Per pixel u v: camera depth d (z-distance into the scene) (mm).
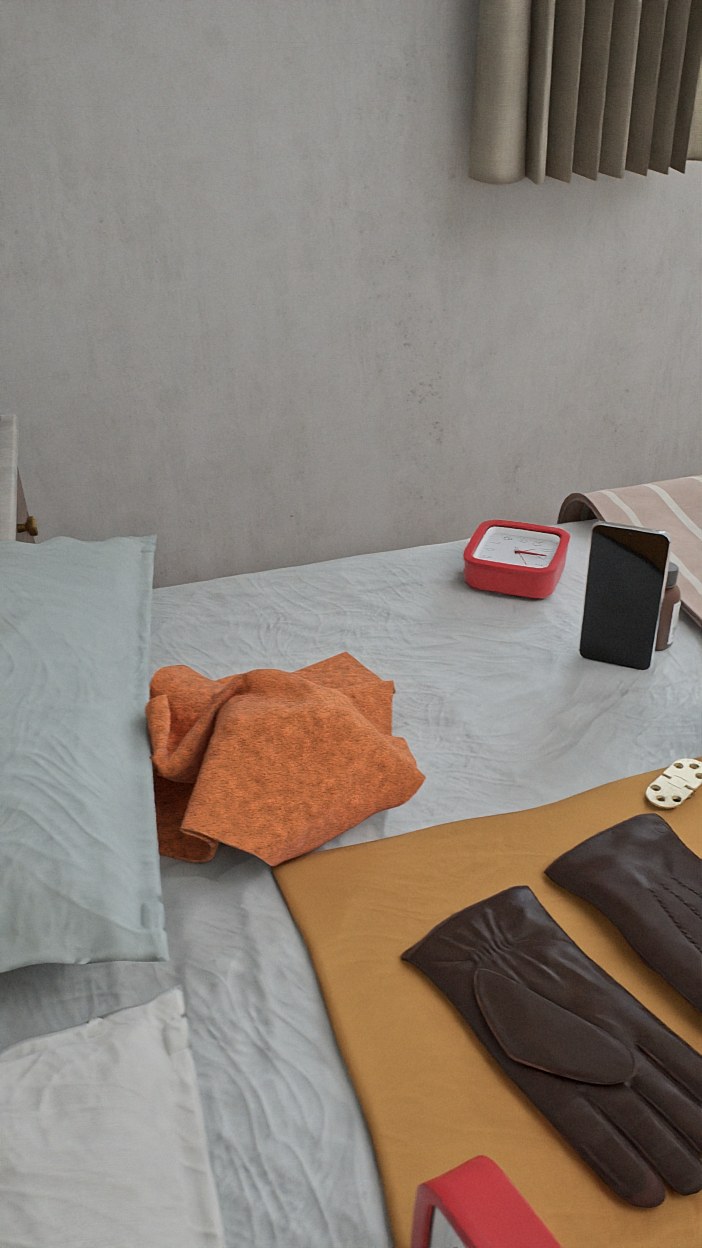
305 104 1691
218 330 1850
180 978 781
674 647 1121
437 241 1865
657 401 2161
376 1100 685
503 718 1033
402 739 967
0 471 1475
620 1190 623
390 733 1006
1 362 1785
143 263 1758
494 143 1660
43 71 1574
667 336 2086
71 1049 628
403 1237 612
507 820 901
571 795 934
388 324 1924
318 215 1789
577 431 2150
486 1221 507
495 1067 704
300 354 1912
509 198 1857
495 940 778
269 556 2122
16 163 1630
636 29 1576
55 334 1783
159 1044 646
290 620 1198
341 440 2025
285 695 873
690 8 1633
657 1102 668
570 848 871
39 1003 767
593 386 2103
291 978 776
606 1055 683
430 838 886
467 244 1882
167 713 907
